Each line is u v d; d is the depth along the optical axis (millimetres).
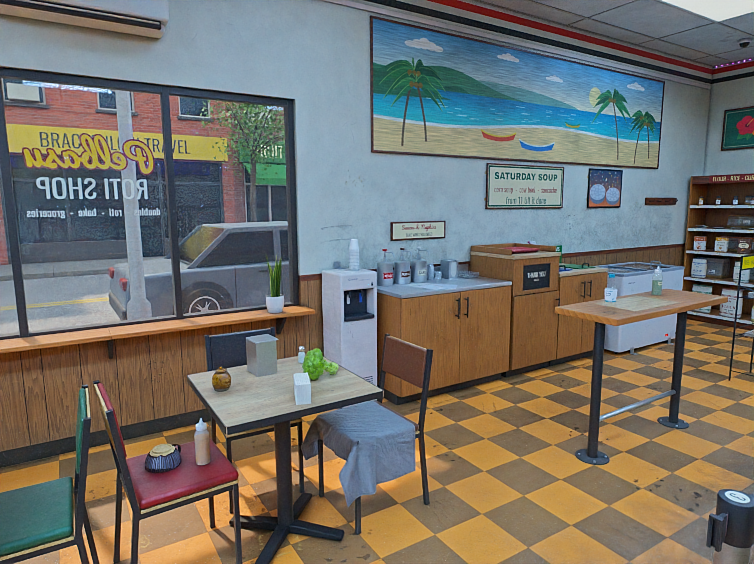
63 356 3181
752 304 6610
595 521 2528
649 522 2518
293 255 3962
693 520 2532
